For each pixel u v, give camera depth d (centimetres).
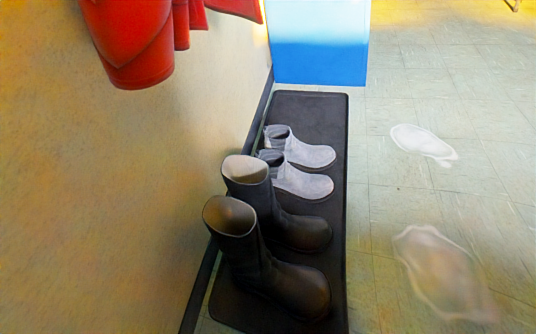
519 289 68.1
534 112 109.1
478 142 101.6
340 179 99.1
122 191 46.5
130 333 47.5
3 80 29.4
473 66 139.3
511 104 114.2
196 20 51.7
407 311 66.0
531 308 65.9
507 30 161.0
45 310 33.9
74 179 37.5
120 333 45.4
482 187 87.4
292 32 138.0
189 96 71.2
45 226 33.4
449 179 91.5
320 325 65.3
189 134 70.3
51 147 34.6
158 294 54.7
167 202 59.2
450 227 79.1
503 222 78.7
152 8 31.9
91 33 32.1
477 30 166.4
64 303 36.1
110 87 45.8
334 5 126.5
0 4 29.3
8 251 29.9
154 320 53.6
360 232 81.9
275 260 69.3
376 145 110.0
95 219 40.5
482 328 63.6
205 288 73.5
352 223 84.7
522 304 66.3
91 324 40.1
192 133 71.8
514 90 120.5
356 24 127.8
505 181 88.0
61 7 37.2
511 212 80.6
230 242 58.1
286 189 95.6
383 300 67.9
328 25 131.6
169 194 60.2
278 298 66.9
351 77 141.1
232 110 99.0
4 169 29.3
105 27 29.9
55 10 36.3
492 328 63.7
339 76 142.6
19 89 31.1
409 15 195.5
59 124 35.9
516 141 99.4
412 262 73.3
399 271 72.1
